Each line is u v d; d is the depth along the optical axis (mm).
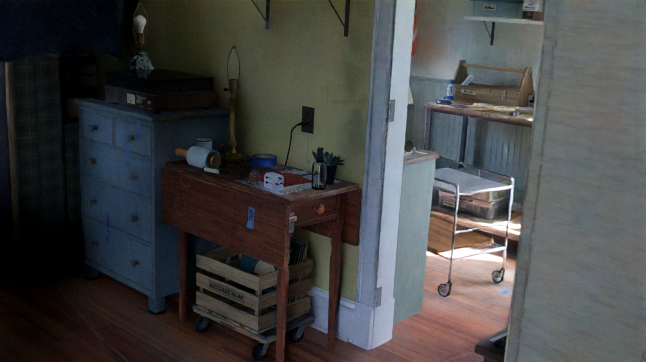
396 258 3412
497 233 4639
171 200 3237
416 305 3625
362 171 3139
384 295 3237
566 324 697
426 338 3380
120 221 3557
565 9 653
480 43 5100
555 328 706
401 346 3290
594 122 651
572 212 677
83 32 3668
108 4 3702
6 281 3776
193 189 3119
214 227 3061
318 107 3255
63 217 3798
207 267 3188
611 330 668
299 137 3360
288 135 3405
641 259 640
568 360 701
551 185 687
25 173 3587
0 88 3512
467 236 4139
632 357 658
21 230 3655
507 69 4813
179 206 3204
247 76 3533
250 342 3256
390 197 3124
